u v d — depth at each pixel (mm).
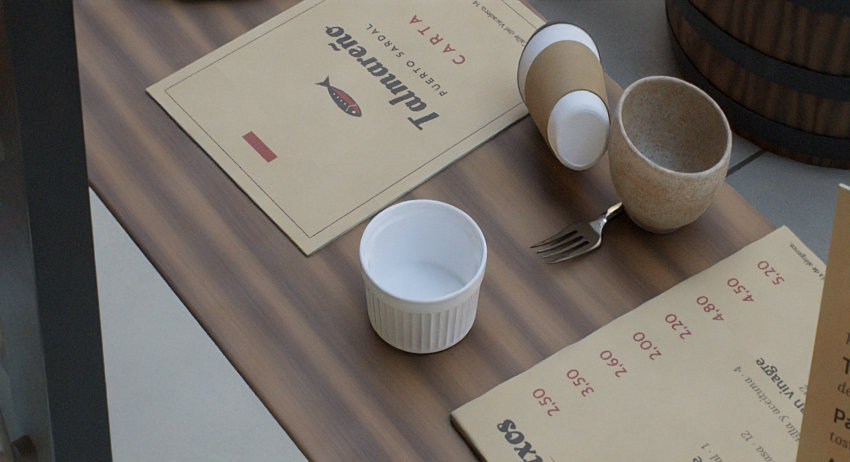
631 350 1392
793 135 3166
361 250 1390
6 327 1009
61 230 951
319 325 1409
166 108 1560
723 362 1387
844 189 1032
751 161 3202
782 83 3106
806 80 3081
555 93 1478
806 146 3173
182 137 1540
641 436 1339
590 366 1381
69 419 1007
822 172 3190
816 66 3060
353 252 1460
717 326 1411
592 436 1338
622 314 1425
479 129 1554
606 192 1512
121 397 1357
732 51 3134
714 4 3117
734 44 3121
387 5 1657
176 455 1324
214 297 1424
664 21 3443
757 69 3117
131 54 1607
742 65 3134
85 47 1611
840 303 1063
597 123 1467
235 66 1597
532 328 1413
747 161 3202
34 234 941
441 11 1654
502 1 1665
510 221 1487
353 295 1430
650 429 1343
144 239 1462
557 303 1431
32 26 889
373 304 1390
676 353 1392
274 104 1567
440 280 1433
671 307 1422
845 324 1067
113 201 1489
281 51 1612
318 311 1418
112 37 1621
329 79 1590
